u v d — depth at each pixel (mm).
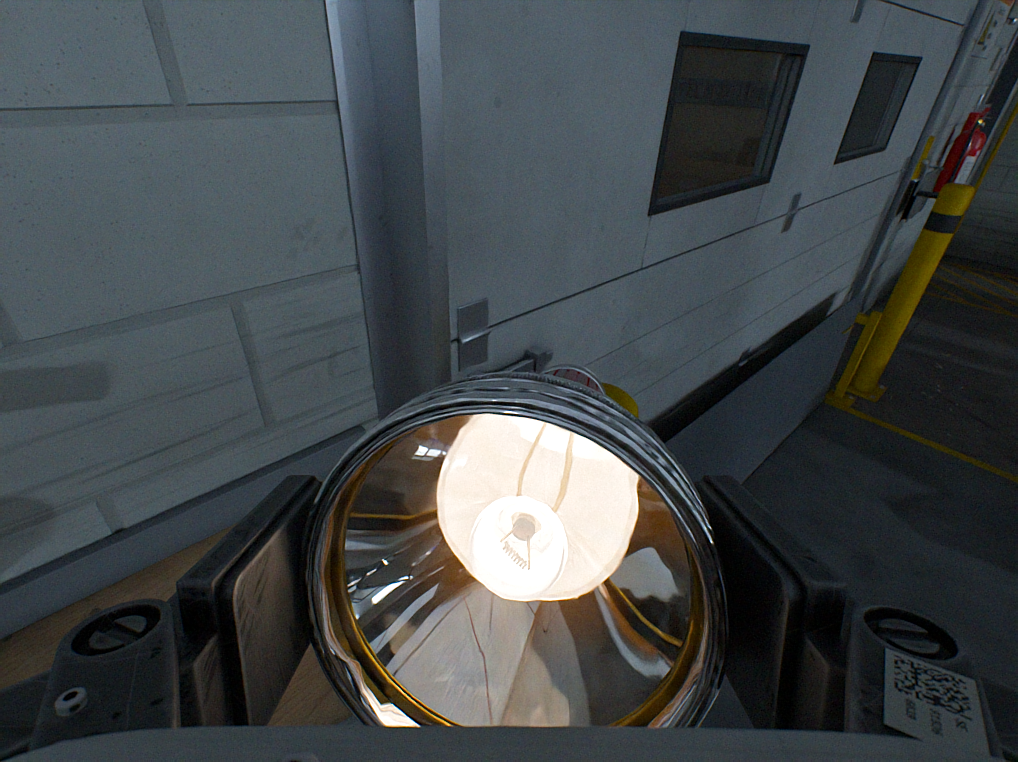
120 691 55
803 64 1188
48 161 450
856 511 1941
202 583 70
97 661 59
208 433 653
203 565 74
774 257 1611
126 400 571
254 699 78
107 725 51
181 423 624
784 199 1466
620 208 936
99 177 477
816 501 1981
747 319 1681
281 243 618
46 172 452
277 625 86
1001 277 4272
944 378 2830
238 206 568
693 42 874
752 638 81
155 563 654
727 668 91
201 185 536
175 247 543
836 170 1671
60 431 540
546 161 759
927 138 2236
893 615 68
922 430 2412
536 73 679
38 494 550
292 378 704
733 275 1441
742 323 1664
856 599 1617
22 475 533
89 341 524
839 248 2102
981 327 3415
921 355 3055
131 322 548
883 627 65
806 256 1838
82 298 507
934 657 61
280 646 87
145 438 602
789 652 72
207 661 69
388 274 734
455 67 596
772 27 1035
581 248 906
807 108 1315
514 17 621
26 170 442
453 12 567
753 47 1011
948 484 2082
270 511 90
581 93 750
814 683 68
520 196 752
